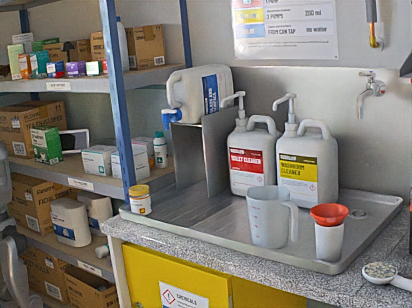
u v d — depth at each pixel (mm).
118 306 2333
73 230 2260
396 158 1513
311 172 1513
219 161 1769
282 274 1200
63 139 2351
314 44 1592
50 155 2213
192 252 1374
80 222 2265
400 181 1525
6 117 2392
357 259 1225
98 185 1903
